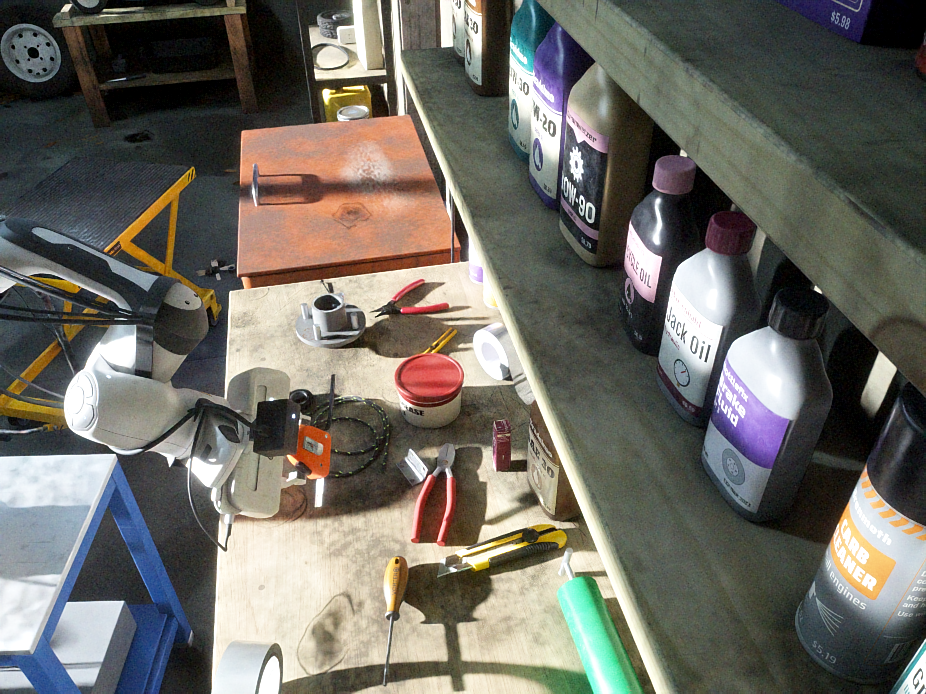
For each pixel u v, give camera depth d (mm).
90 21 4142
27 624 1232
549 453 1069
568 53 826
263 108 4674
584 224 817
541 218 920
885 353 248
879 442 404
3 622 1236
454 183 1011
